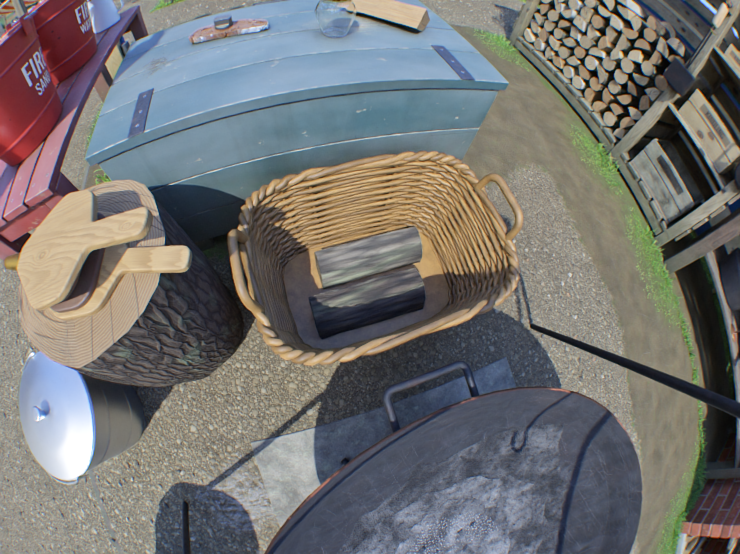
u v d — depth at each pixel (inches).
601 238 36.56
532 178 38.80
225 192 23.67
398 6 19.71
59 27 12.32
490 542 16.34
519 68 52.02
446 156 24.23
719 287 24.81
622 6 25.86
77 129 37.06
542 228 35.69
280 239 27.30
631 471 12.81
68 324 11.21
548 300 32.04
